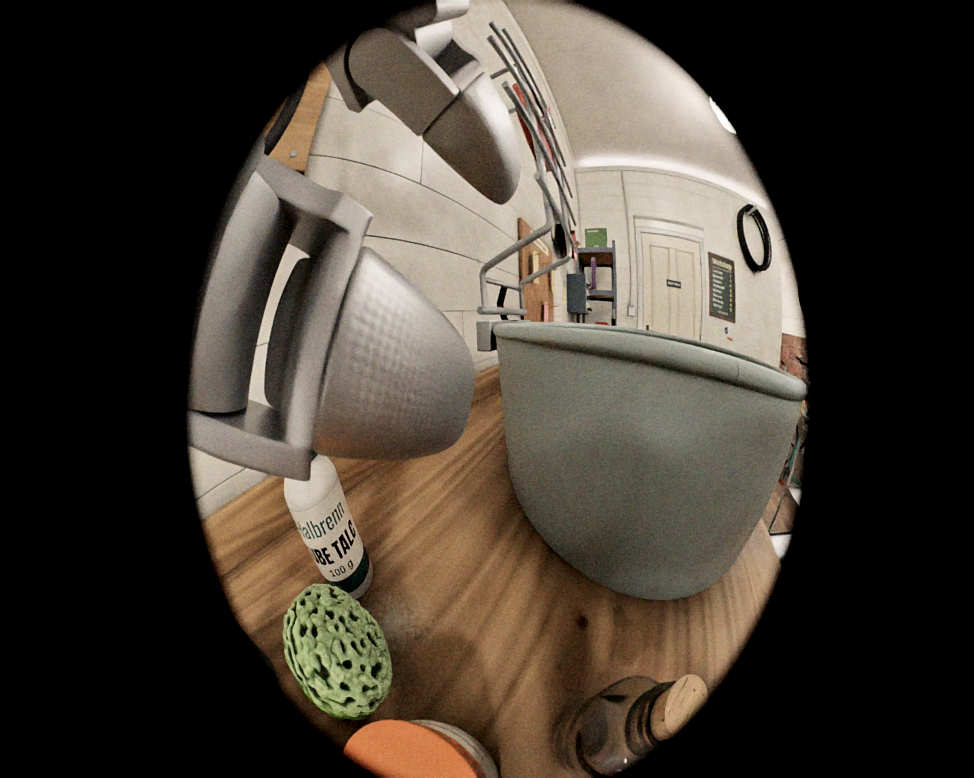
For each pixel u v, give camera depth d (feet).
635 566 0.314
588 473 0.361
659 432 0.242
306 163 0.313
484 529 0.625
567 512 0.434
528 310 2.438
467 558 0.529
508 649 0.309
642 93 1.773
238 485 0.273
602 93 2.482
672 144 2.836
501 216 1.777
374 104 0.467
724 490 0.174
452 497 0.758
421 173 0.910
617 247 6.353
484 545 0.570
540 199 2.724
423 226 1.028
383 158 0.667
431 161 0.942
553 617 0.363
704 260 4.214
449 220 1.203
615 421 0.296
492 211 1.631
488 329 0.900
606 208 6.101
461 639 0.328
